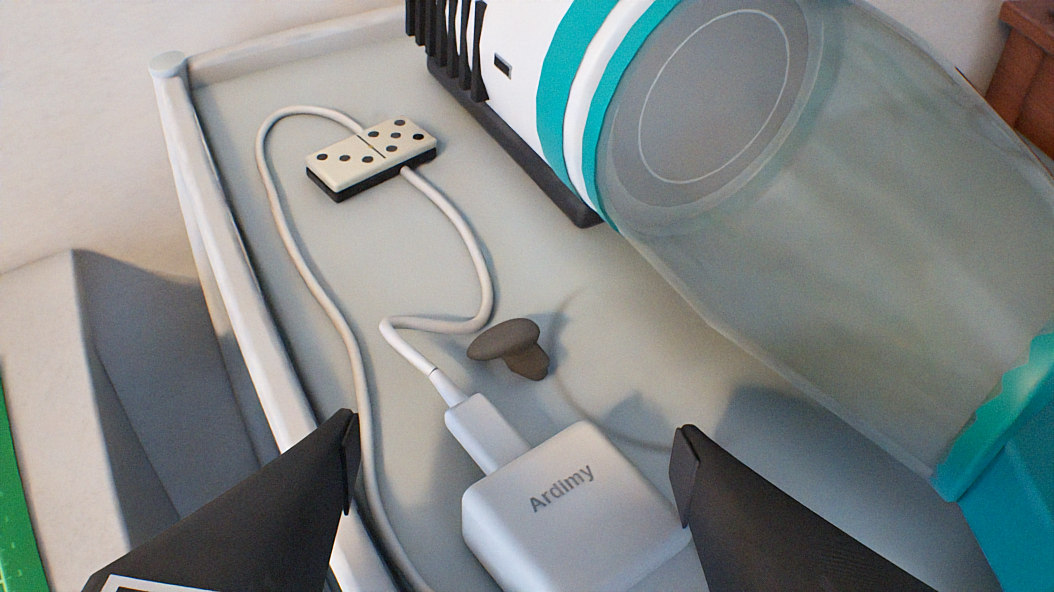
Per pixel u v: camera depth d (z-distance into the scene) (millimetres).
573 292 250
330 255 252
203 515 114
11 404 287
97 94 318
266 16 344
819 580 110
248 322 214
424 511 193
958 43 680
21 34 276
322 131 299
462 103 312
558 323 241
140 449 457
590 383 226
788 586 111
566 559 162
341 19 341
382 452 204
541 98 224
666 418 220
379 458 202
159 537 106
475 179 285
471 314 240
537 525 167
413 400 216
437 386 205
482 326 234
